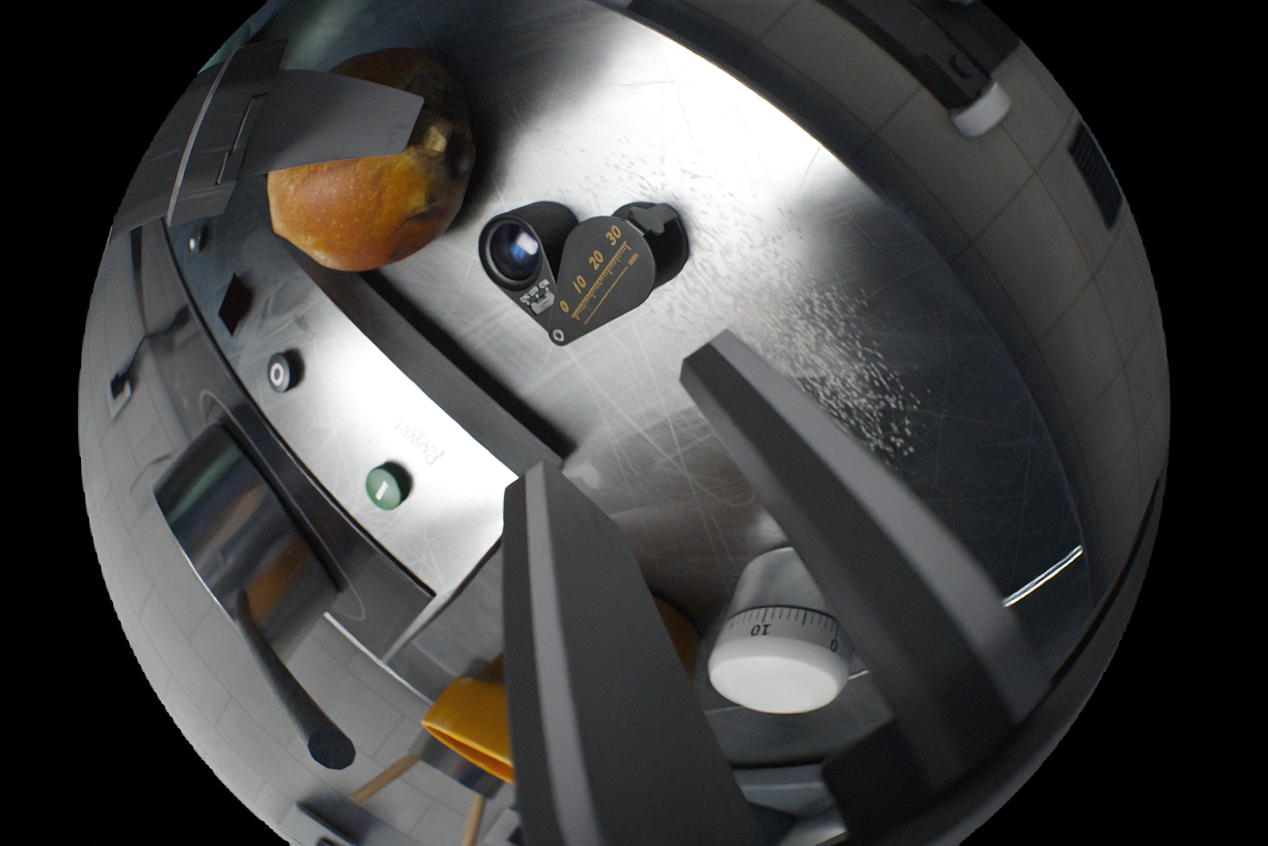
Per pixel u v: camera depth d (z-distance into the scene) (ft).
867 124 2.467
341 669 1.634
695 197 0.478
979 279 2.662
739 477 0.654
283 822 0.682
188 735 0.604
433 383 0.660
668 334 0.582
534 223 0.489
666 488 0.717
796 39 2.284
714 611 0.841
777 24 2.259
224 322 0.635
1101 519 2.758
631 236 0.436
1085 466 2.729
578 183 0.517
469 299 0.670
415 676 1.773
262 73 0.184
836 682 0.526
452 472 0.661
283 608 0.795
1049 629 0.541
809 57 2.338
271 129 0.259
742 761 1.310
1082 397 2.515
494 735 0.555
